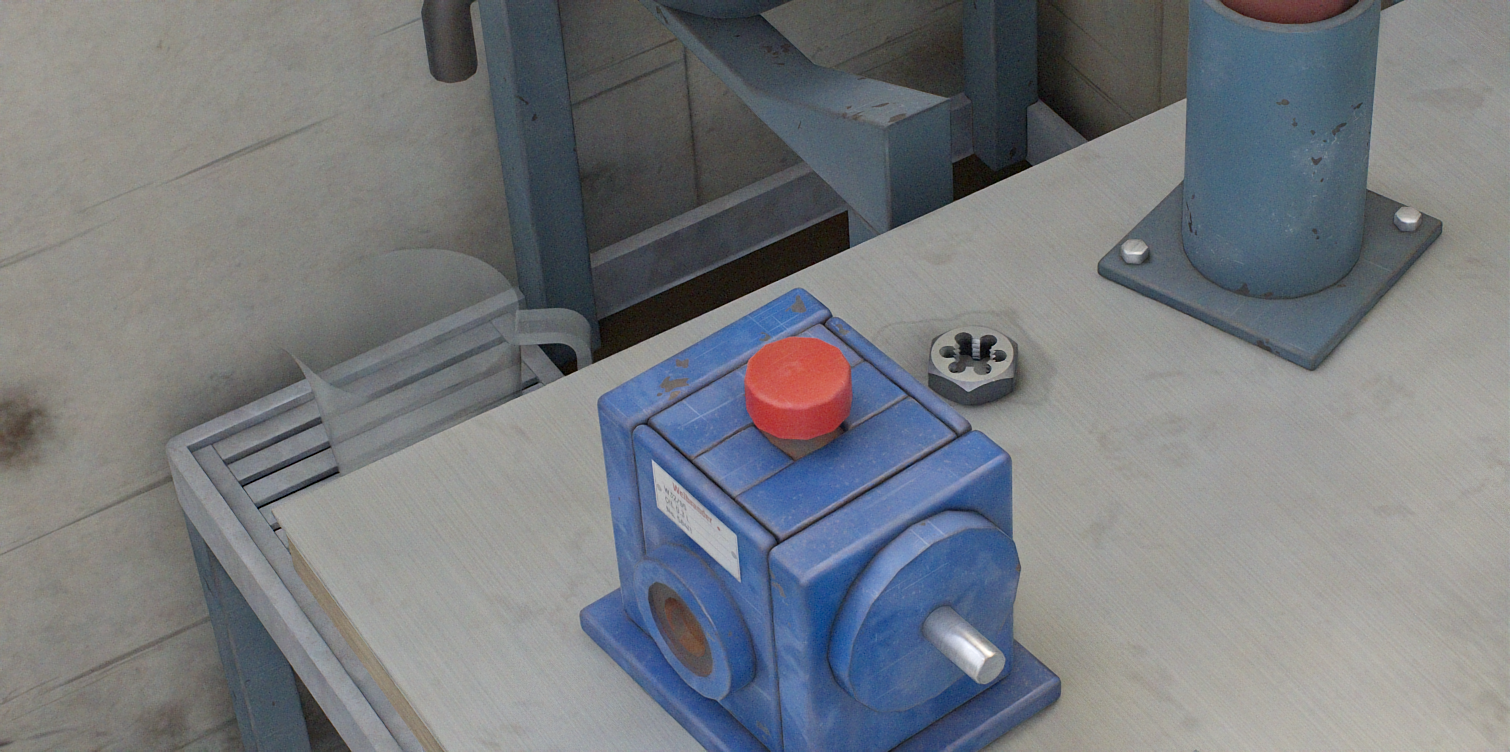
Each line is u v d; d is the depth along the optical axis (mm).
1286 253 1362
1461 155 1455
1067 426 1343
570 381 1382
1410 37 1521
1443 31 1523
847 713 1170
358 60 1882
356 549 1316
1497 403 1336
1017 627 1262
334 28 1860
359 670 1790
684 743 1229
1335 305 1375
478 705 1250
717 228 2059
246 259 1923
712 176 2091
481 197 1995
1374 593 1263
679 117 2046
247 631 2002
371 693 1777
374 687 1780
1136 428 1339
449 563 1307
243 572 1862
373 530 1323
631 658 1247
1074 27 2099
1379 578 1268
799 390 1142
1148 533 1295
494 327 1994
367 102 1904
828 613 1130
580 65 1977
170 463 1925
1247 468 1318
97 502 1969
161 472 1983
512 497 1332
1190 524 1297
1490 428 1326
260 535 1872
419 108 1928
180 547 2028
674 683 1236
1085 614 1265
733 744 1212
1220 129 1333
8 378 1877
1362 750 1204
